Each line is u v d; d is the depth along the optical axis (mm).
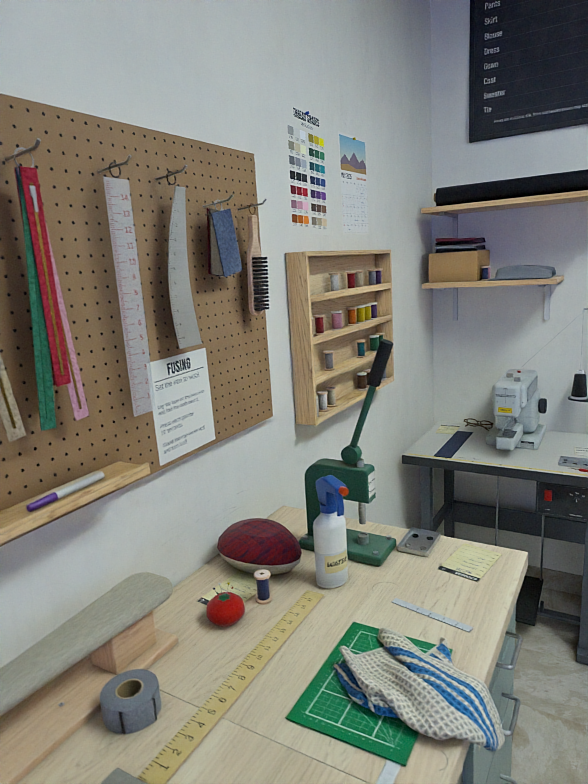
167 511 1131
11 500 812
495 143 2303
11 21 794
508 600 1033
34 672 758
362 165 1820
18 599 857
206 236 1148
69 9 873
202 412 1169
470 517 2600
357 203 1805
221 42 1189
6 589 839
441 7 2293
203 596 1105
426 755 722
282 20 1382
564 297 2299
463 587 1082
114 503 1010
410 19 2125
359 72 1773
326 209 1626
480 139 2313
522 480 2550
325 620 1009
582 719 1858
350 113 1735
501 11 2185
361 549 1206
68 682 874
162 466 1077
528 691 1991
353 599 1066
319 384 1643
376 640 942
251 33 1277
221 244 1121
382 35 1909
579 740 1780
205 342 1165
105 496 992
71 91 884
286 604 1064
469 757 916
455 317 2525
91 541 971
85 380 911
